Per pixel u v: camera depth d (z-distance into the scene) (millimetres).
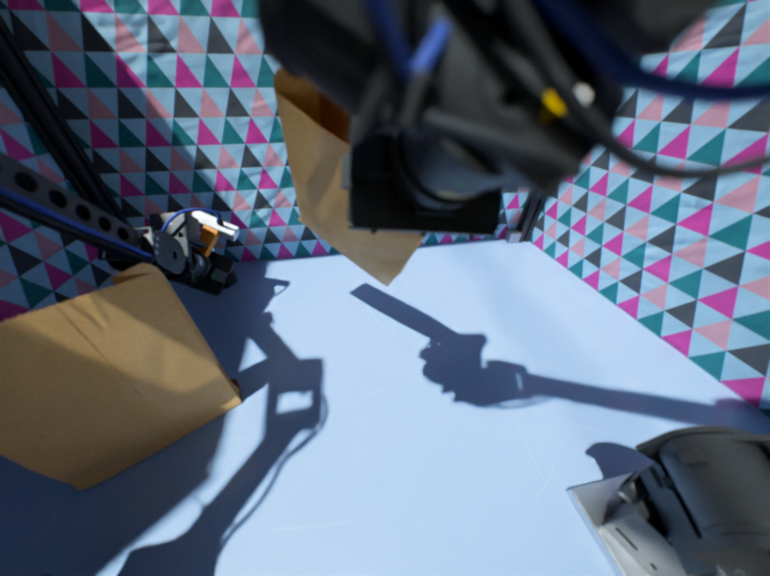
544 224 846
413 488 359
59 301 533
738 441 222
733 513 198
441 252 863
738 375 462
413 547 313
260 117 604
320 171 308
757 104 410
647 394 468
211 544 315
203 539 318
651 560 279
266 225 757
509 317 622
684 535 245
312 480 366
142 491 356
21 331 244
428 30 74
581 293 694
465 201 143
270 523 330
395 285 721
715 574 222
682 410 445
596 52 73
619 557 297
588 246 708
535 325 602
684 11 59
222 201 697
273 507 342
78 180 586
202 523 330
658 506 273
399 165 139
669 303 547
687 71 483
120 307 284
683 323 528
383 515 336
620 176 612
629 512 284
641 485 297
